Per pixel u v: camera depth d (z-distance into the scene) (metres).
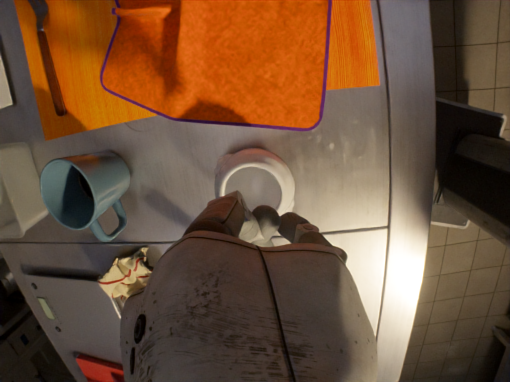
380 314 0.363
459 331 1.389
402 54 0.256
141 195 0.354
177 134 0.320
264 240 0.171
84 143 0.343
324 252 0.081
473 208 0.709
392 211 0.312
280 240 0.345
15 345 1.305
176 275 0.069
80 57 0.303
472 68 0.963
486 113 0.799
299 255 0.079
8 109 0.346
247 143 0.312
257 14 0.261
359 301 0.076
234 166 0.258
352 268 0.343
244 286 0.067
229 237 0.084
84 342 0.496
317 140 0.300
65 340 0.509
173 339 0.055
